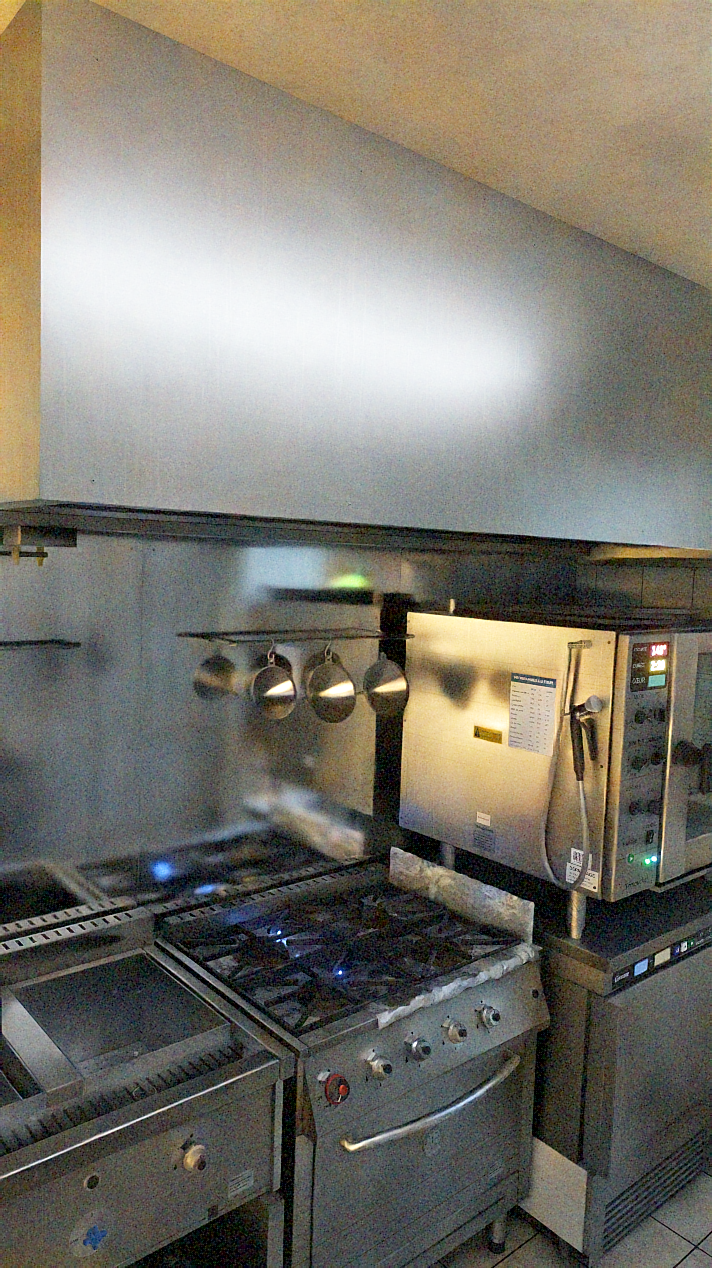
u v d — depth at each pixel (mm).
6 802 1975
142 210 986
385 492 1261
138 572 2137
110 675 2112
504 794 2374
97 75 940
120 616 2116
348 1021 1862
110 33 945
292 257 1123
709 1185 2598
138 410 1003
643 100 1089
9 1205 1399
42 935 2027
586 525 1586
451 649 2513
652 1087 2333
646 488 1704
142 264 992
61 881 2076
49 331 930
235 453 1092
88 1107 1561
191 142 1018
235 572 2318
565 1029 2250
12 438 1001
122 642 2125
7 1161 1370
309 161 1127
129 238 979
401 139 1209
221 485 1083
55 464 946
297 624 2467
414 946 2258
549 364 1479
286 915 2400
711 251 1587
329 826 2609
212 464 1072
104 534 2072
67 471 956
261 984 2004
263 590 2382
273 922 2400
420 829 2634
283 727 2466
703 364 1803
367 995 2029
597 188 1343
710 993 2507
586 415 1558
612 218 1455
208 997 1904
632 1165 2319
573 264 1498
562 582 3254
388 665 2543
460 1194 2125
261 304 1099
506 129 1172
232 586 2316
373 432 1237
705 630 2292
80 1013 2016
